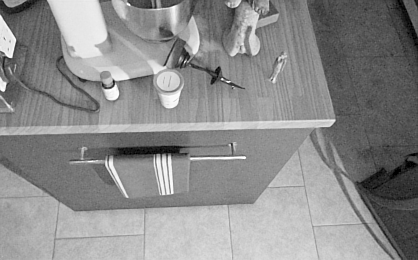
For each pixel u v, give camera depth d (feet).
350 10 7.385
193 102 2.711
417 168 4.249
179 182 3.595
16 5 2.902
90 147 3.079
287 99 2.777
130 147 3.131
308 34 3.085
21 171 5.439
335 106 6.318
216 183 4.315
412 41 7.116
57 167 3.485
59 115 2.592
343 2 7.475
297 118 2.707
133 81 2.761
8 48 2.506
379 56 6.896
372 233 5.360
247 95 2.770
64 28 2.403
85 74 2.654
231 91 2.777
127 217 5.235
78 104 2.641
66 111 2.610
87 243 5.040
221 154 3.421
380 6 7.493
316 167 5.777
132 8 2.286
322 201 5.530
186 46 2.799
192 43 2.824
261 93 2.786
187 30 2.867
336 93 6.442
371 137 6.088
